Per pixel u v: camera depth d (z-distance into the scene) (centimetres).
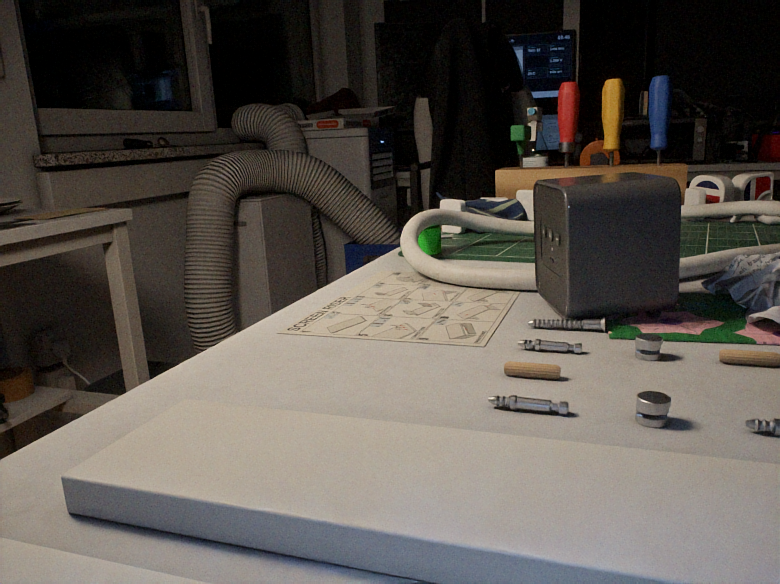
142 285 209.9
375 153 270.7
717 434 28.3
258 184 222.6
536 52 324.6
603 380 34.8
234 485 22.8
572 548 18.6
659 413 28.9
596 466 23.0
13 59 163.0
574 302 43.0
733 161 262.9
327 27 349.9
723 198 87.5
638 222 41.8
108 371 197.6
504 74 214.1
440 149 175.2
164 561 21.4
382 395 34.2
